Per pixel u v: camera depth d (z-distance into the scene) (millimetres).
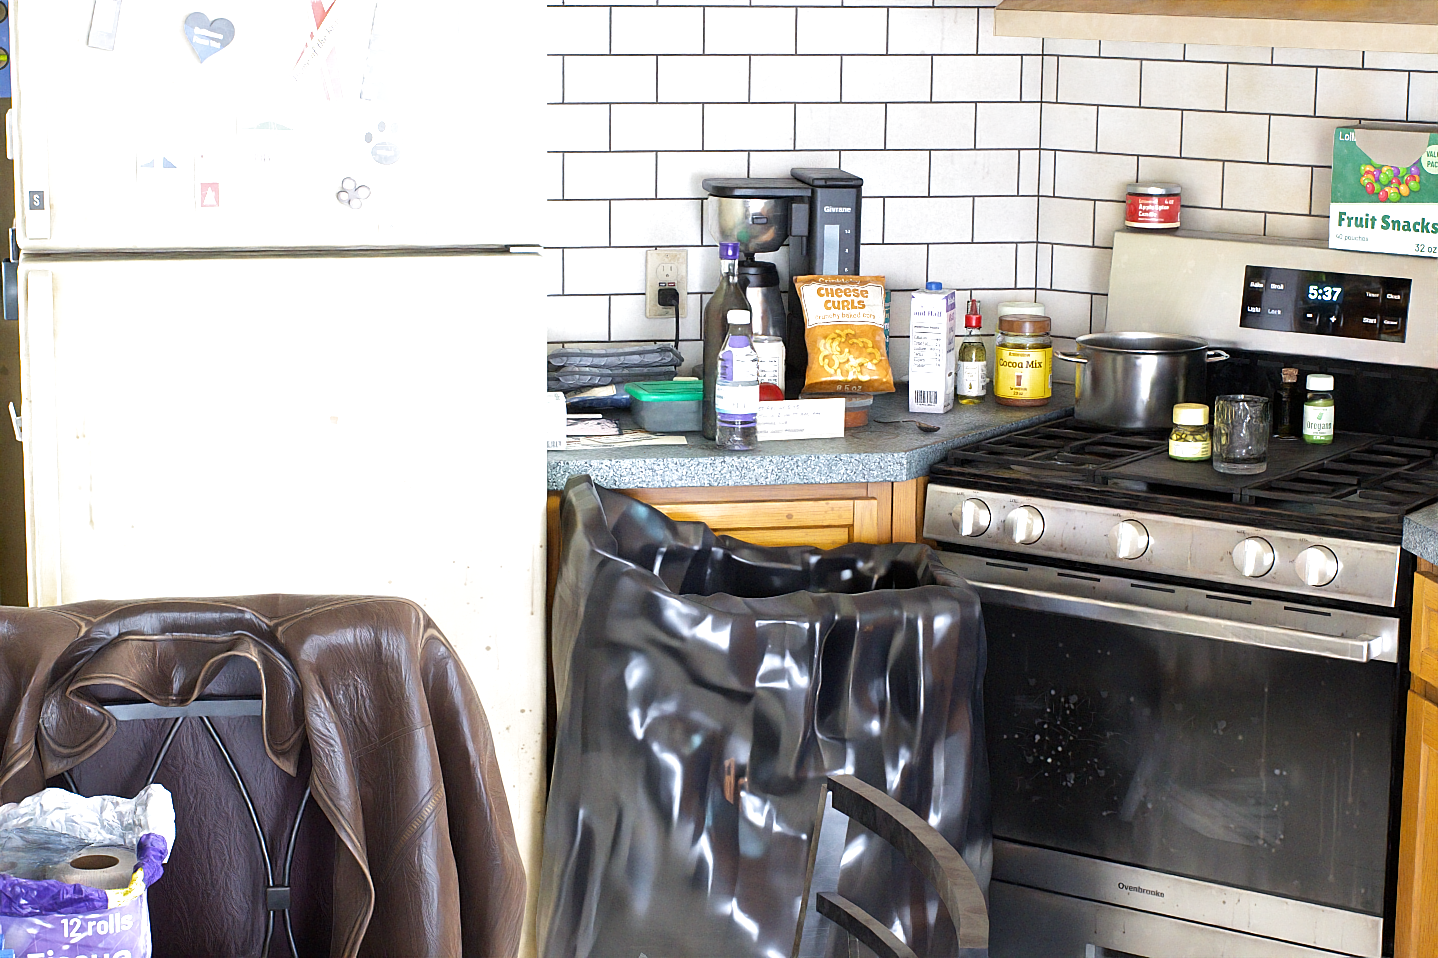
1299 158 4967
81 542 4241
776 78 5126
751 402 4606
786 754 4258
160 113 4152
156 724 3191
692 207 5141
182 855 3218
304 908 3265
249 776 3208
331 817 3110
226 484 4262
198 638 3134
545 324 4306
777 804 4313
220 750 3163
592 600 4243
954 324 4988
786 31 5114
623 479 4551
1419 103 4839
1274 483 4456
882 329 4911
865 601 4265
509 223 4266
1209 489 4429
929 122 5187
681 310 5165
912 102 5177
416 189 4232
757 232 4962
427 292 4263
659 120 5104
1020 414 4962
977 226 5236
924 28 5155
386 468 4299
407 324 4266
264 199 4197
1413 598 4191
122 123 4146
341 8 4168
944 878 2322
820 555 4554
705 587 4512
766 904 4293
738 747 4289
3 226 4952
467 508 4330
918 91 5174
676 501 4606
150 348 4209
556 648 4326
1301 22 4459
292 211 4206
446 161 4232
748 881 4284
